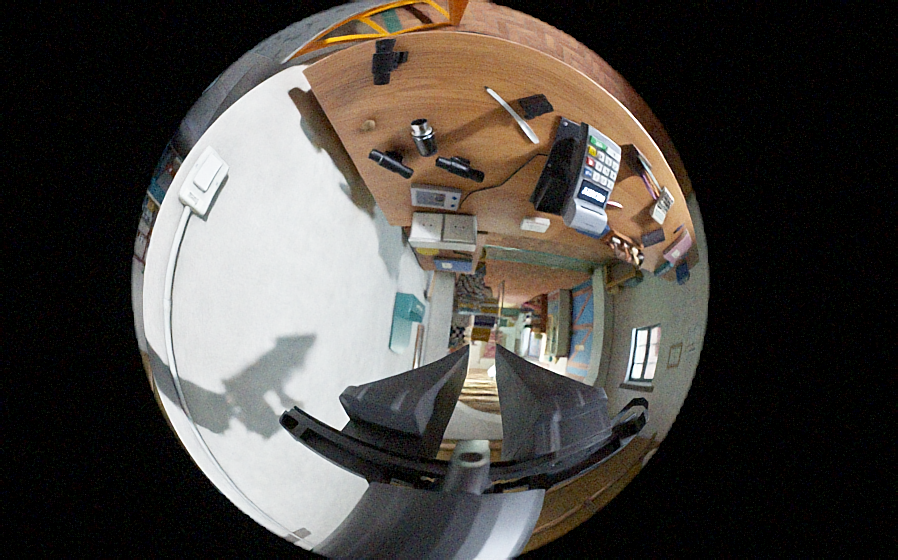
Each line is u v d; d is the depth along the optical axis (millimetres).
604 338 2024
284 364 294
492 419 2177
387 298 915
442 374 68
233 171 128
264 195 215
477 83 150
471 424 2142
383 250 808
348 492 387
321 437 55
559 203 369
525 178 341
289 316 320
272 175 217
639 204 186
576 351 3180
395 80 161
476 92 170
